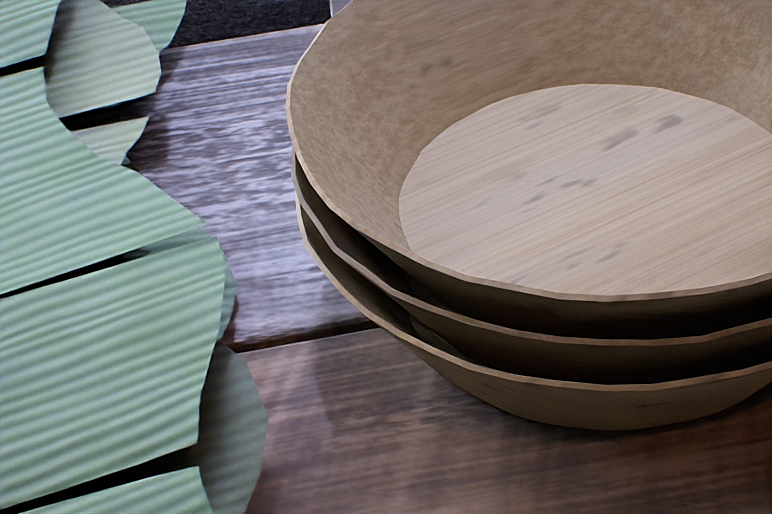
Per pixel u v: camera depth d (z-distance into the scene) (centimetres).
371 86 42.8
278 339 43.0
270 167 48.0
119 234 42.4
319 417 40.6
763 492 38.1
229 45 52.7
